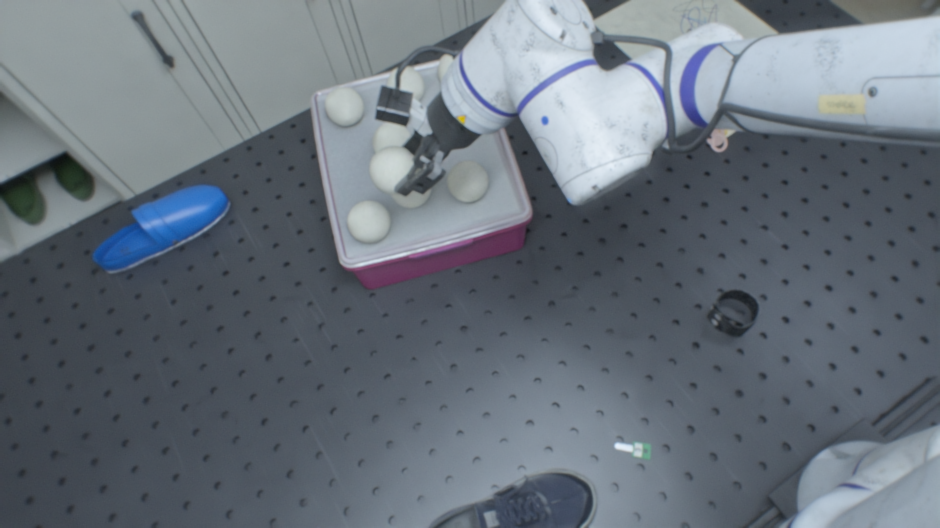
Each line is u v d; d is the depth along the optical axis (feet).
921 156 3.856
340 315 3.576
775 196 3.783
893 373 3.242
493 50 2.135
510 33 2.069
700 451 3.112
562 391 3.293
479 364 3.389
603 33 2.098
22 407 3.428
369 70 4.830
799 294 3.476
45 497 3.195
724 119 1.923
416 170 2.646
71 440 3.325
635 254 3.652
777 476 3.039
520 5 2.025
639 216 3.772
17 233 4.969
